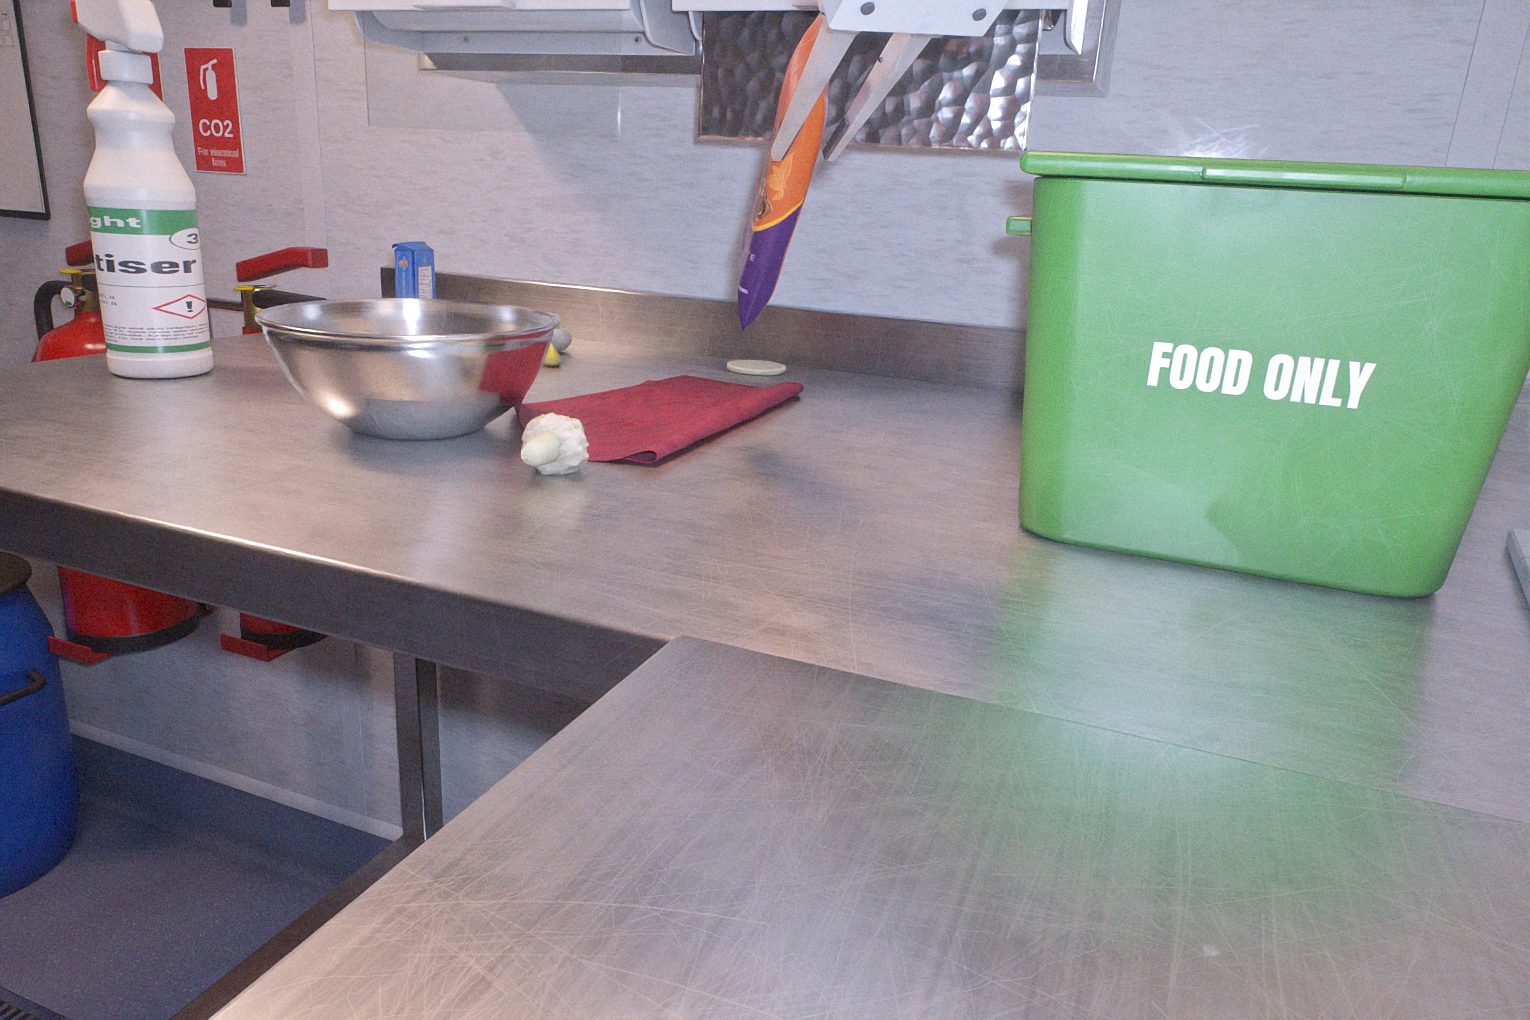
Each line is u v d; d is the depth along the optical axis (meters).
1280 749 0.364
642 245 1.143
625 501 0.601
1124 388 0.526
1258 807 0.306
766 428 0.801
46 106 1.423
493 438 0.725
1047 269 0.526
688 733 0.329
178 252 0.835
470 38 1.012
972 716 0.350
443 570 0.483
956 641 0.438
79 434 0.675
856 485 0.661
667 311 1.128
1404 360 0.475
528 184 1.176
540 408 0.819
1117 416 0.531
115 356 0.844
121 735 1.734
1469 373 0.467
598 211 1.152
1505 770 0.359
